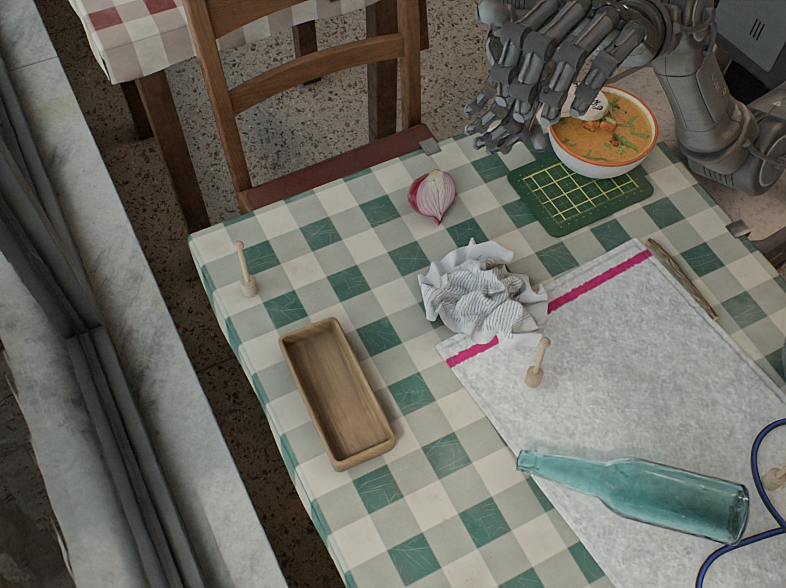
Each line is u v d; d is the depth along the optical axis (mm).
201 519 1187
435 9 2522
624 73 2051
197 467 1226
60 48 2368
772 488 981
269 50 2400
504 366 1060
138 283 1386
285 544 1674
